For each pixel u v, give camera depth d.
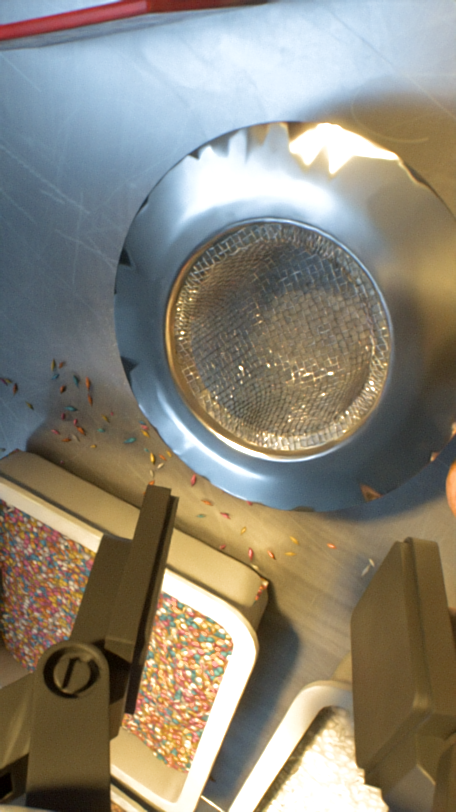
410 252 0.160
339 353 0.220
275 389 0.229
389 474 0.195
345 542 0.260
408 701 0.109
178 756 0.379
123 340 0.223
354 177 0.158
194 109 0.205
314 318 0.218
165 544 0.123
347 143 0.156
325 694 0.252
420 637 0.115
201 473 0.236
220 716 0.300
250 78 0.192
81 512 0.301
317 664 0.307
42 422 0.322
